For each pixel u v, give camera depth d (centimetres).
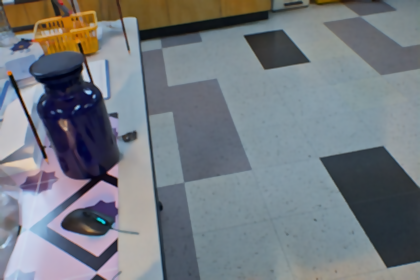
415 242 144.0
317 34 297.6
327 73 249.0
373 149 187.1
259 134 205.3
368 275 135.4
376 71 245.0
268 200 167.7
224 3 310.8
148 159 74.8
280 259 143.9
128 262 56.5
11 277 56.4
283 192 170.5
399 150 184.7
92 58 114.8
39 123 84.2
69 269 56.5
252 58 276.3
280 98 231.1
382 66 249.2
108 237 60.5
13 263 58.3
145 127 83.6
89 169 69.8
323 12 331.7
